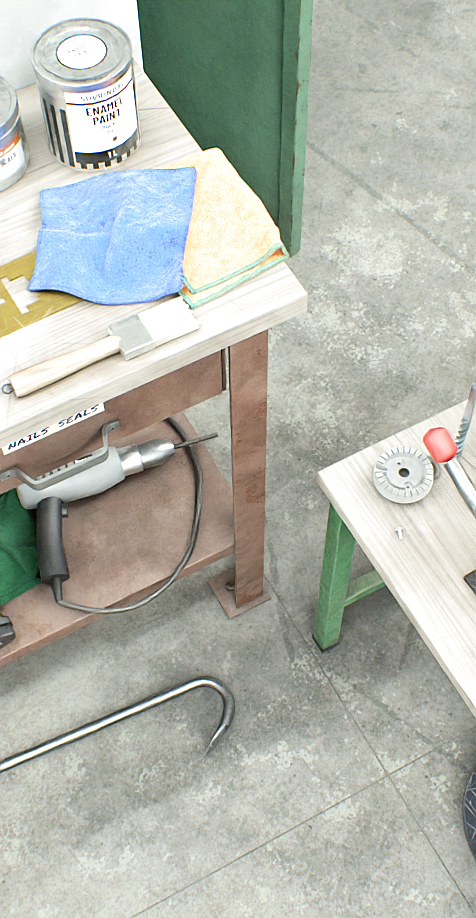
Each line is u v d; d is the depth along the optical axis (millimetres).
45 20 1381
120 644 1971
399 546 1448
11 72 1417
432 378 2230
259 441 1559
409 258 2375
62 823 1825
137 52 1489
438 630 1393
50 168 1373
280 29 1880
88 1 1390
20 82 1436
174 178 1324
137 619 1993
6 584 1761
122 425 1377
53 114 1309
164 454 1820
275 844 1807
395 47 2682
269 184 2205
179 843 1809
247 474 1618
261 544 1831
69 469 1325
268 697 1924
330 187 2471
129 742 1888
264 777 1858
